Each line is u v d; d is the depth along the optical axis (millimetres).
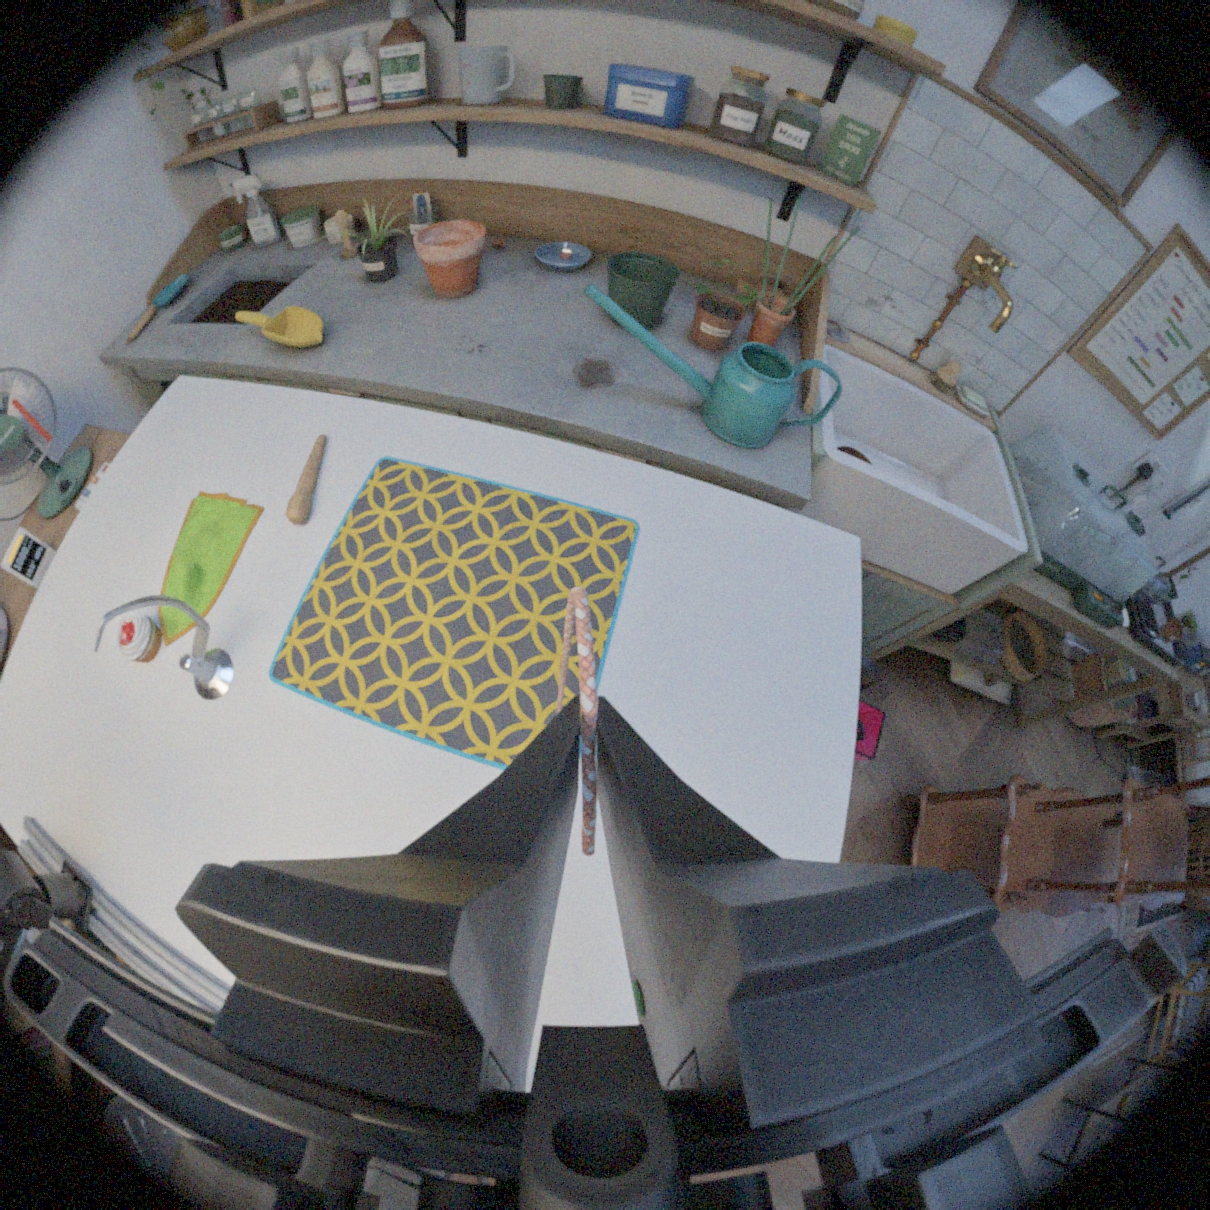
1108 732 1517
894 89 394
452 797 427
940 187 519
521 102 543
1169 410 590
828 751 497
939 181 509
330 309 702
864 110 454
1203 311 347
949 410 856
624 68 429
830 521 849
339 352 651
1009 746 1502
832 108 474
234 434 562
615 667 505
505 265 807
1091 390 709
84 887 259
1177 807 587
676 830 57
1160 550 957
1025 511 747
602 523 573
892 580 929
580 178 736
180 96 384
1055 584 825
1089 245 438
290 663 449
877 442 1018
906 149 484
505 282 777
